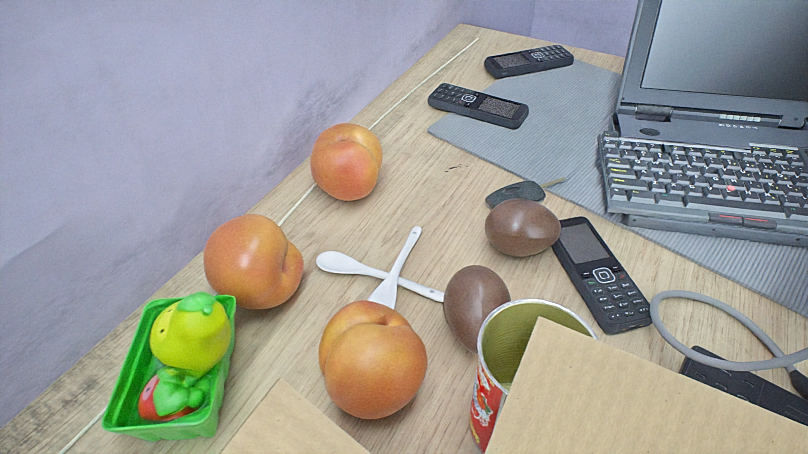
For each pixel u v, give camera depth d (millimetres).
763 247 520
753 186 549
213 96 475
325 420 221
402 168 627
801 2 568
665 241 527
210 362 361
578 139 659
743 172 566
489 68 782
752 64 601
